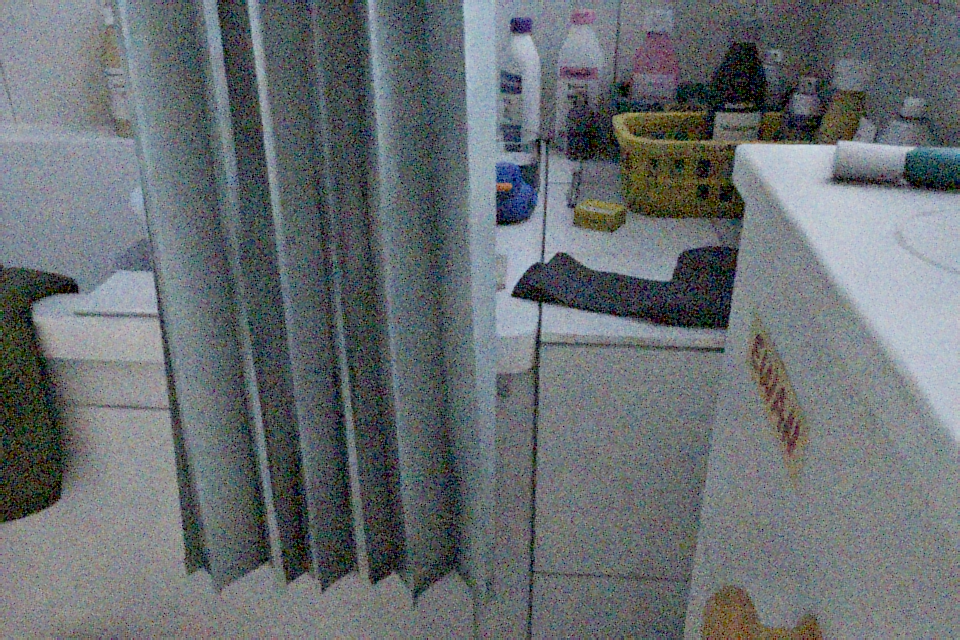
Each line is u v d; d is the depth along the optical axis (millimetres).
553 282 803
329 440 744
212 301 699
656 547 834
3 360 750
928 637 178
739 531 349
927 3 873
